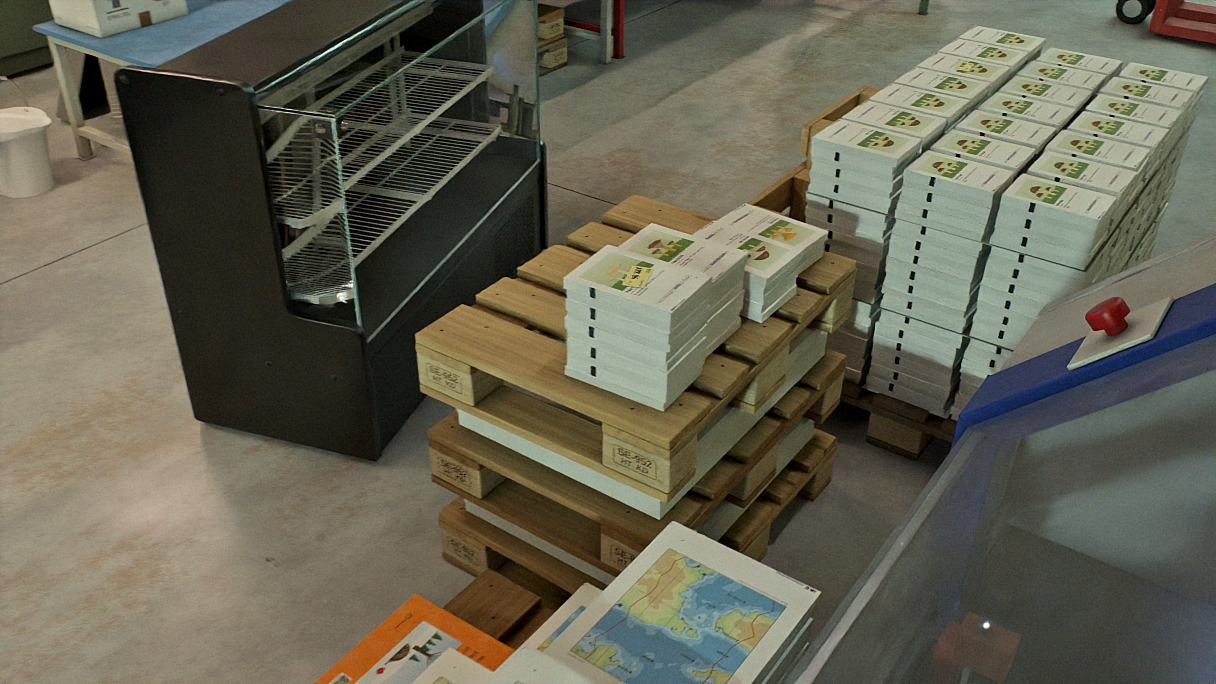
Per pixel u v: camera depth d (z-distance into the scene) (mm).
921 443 2847
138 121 2482
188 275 2682
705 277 1957
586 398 1999
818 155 2673
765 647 1442
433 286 2981
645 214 2637
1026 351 1275
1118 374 1065
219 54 2622
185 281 2696
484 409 2173
